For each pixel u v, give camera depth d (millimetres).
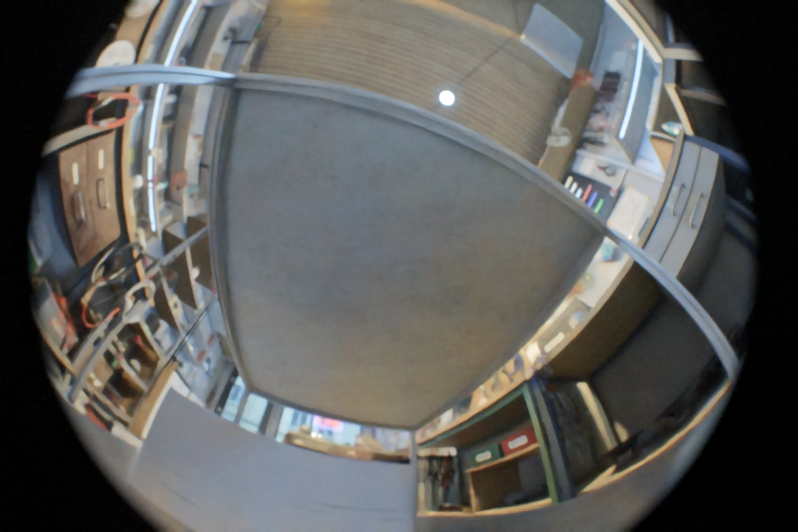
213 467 119
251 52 1136
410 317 696
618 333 642
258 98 386
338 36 1242
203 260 1822
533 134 1613
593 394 723
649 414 346
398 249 580
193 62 735
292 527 97
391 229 553
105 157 264
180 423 139
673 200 303
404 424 1213
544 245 563
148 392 794
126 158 380
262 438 190
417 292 646
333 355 813
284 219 543
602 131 1033
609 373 713
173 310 1264
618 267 896
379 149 461
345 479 183
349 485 176
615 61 768
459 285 632
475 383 885
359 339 755
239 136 430
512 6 948
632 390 521
